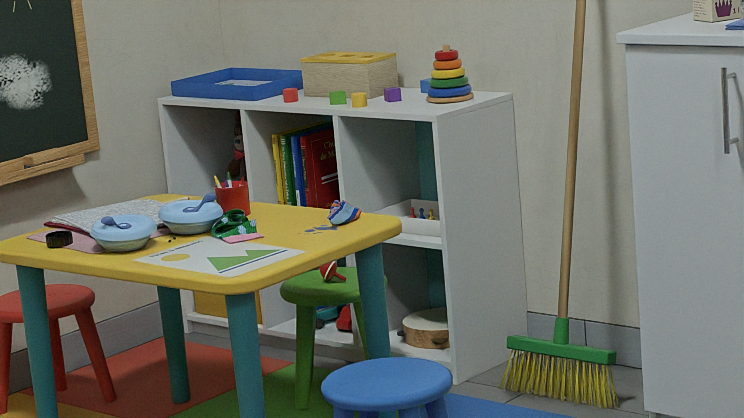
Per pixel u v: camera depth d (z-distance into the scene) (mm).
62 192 4397
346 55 4360
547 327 4244
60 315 3991
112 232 3504
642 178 3478
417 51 4327
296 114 4502
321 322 4441
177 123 4605
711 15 3445
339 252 3437
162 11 4605
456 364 4077
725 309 3419
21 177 4198
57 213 4390
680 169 3413
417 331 4206
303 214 3734
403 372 3320
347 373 3339
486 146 4095
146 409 4083
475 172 4071
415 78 4352
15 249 3648
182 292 4676
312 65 4337
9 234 4280
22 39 4244
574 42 3855
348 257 4229
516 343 3961
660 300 3517
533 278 4249
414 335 4216
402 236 4124
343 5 4456
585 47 3990
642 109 3440
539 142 4141
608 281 4100
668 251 3477
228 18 4748
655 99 3414
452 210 4015
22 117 4264
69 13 4349
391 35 4372
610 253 4078
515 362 3969
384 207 4310
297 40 4594
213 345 4575
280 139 4394
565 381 3918
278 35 4636
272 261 3356
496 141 4124
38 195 4339
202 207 3656
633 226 4017
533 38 4082
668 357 3536
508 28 4124
